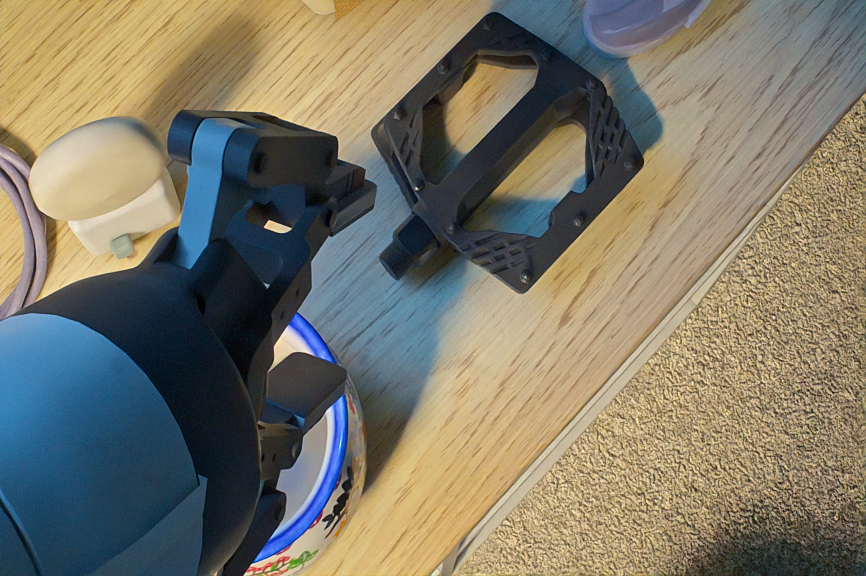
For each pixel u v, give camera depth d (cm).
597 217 59.9
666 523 118.2
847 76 61.7
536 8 62.3
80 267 59.1
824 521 118.3
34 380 25.3
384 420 57.6
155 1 62.2
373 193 41.1
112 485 25.1
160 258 31.7
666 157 60.6
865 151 126.8
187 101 61.0
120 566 24.8
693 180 60.4
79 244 59.4
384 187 60.1
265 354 33.6
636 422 120.3
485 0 62.4
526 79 61.5
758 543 117.8
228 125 31.9
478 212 59.9
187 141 31.7
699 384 121.2
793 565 117.4
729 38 62.1
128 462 25.7
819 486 119.1
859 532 118.1
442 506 56.8
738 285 123.4
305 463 56.4
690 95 61.4
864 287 123.5
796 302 123.1
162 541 26.2
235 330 33.3
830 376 121.5
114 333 27.9
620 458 119.5
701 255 59.6
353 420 50.7
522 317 58.8
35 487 23.7
